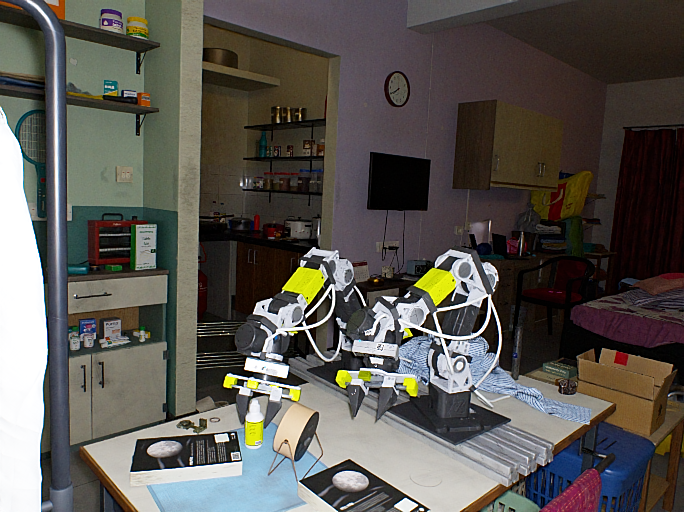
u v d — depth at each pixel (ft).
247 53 17.880
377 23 12.797
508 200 18.290
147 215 9.140
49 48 2.147
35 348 1.549
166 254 8.658
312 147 15.038
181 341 8.592
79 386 7.793
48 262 2.256
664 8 14.045
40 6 2.095
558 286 16.009
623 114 22.852
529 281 16.960
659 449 8.800
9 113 7.695
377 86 13.055
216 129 17.403
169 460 3.166
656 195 21.686
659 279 13.751
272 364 3.522
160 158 8.672
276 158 15.805
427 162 14.148
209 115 17.165
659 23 15.213
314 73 15.544
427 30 13.682
